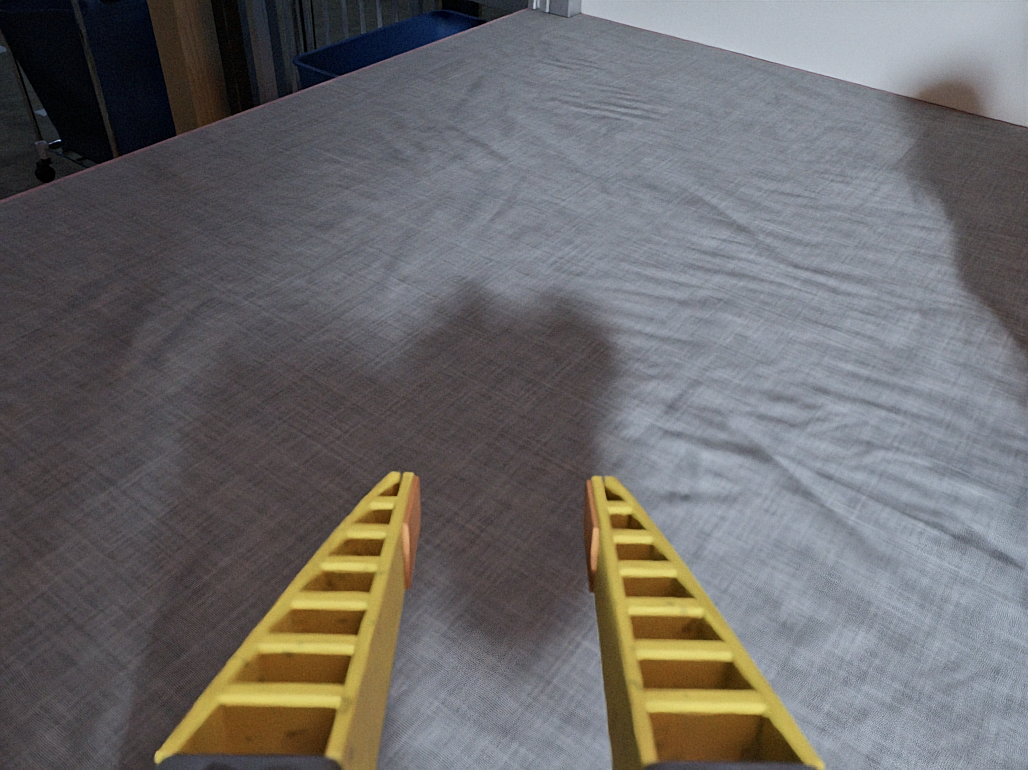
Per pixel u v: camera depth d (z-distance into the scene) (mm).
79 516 399
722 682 117
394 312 537
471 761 317
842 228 648
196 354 495
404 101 800
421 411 466
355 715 104
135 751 315
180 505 407
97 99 1949
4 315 516
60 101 2125
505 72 870
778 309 559
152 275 557
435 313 538
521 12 1028
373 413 463
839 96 860
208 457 432
